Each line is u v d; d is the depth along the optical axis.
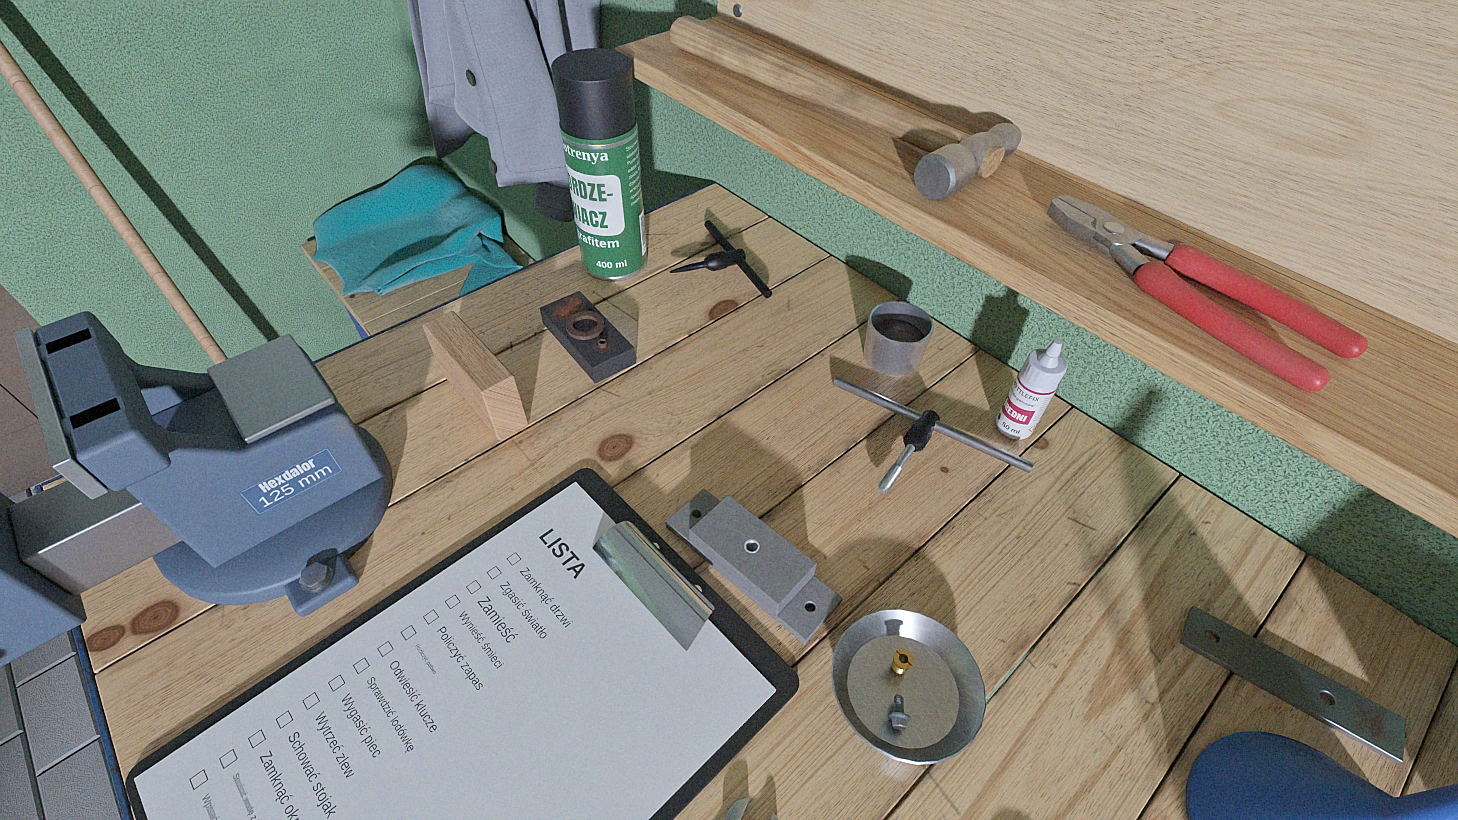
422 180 1.454
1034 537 0.496
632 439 0.550
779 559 0.454
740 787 0.386
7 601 0.373
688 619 0.435
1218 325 0.353
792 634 0.444
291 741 0.394
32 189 1.130
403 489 0.515
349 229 1.429
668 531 0.495
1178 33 0.388
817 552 0.485
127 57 1.114
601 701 0.411
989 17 0.463
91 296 1.269
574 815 0.371
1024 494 0.521
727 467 0.533
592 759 0.390
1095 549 0.490
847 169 0.470
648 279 0.687
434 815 0.370
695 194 0.792
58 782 1.164
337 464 0.460
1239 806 0.361
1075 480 0.530
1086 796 0.386
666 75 0.566
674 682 0.419
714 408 0.574
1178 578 0.476
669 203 0.780
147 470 0.360
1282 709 0.418
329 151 1.396
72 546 0.395
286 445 0.426
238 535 0.441
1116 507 0.514
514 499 0.511
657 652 0.431
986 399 0.586
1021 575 0.476
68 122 1.112
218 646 0.434
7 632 0.383
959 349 0.626
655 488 0.519
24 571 0.380
